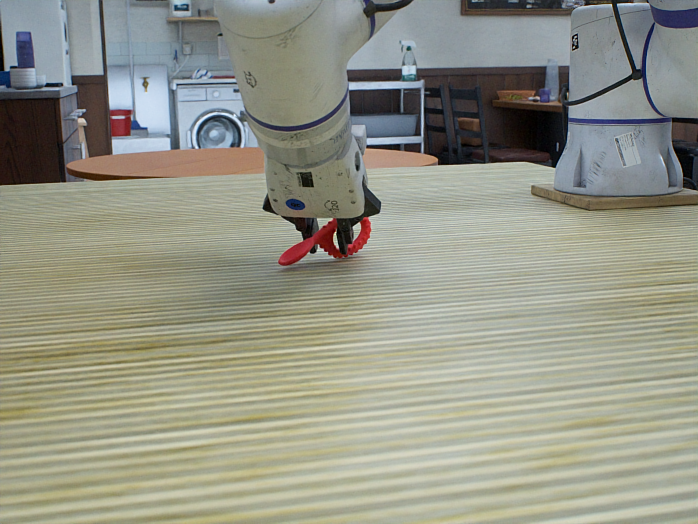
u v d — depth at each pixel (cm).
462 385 63.8
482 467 50.6
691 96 131.9
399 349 72.3
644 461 50.9
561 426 56.2
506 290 90.6
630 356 69.4
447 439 54.6
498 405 59.9
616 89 140.2
